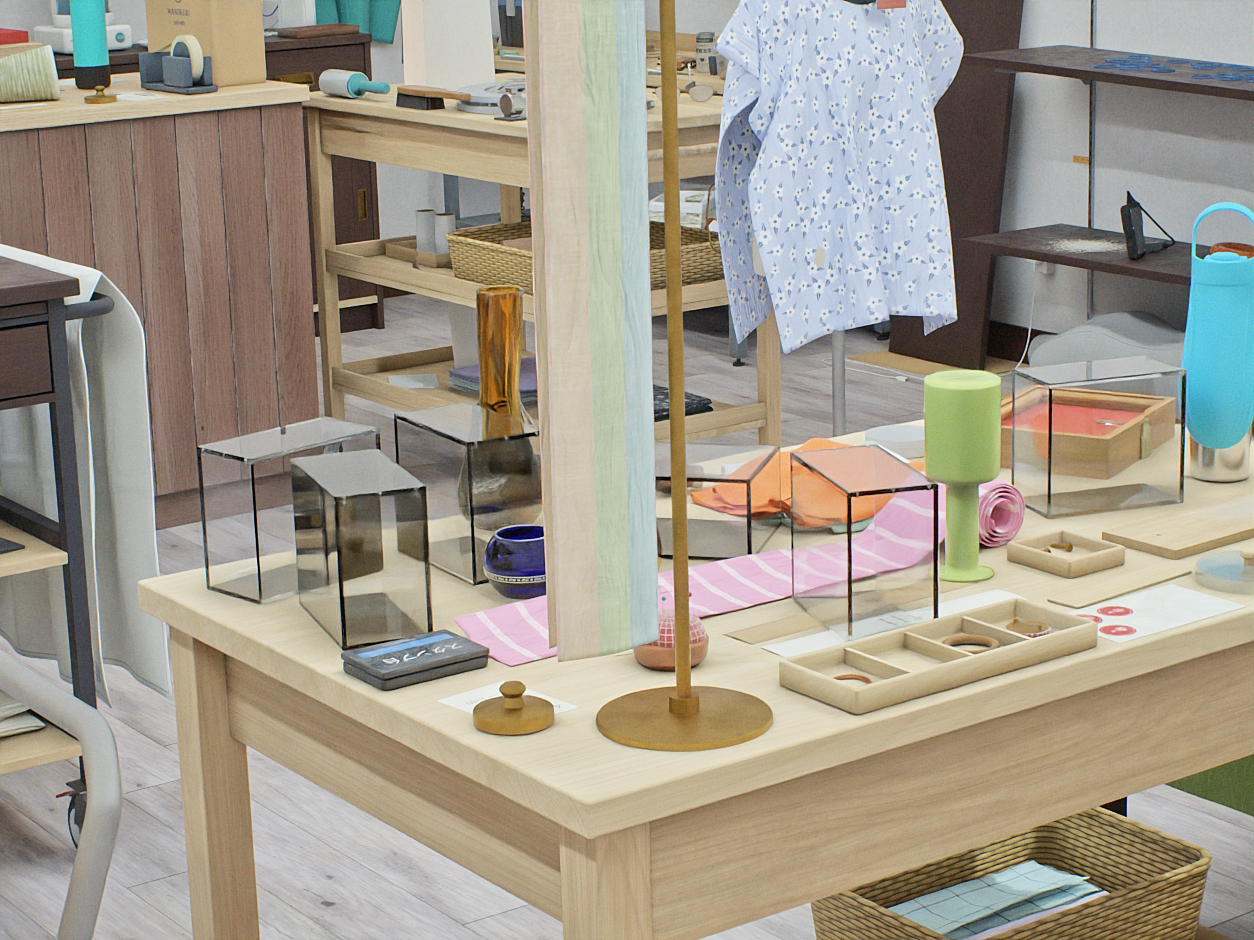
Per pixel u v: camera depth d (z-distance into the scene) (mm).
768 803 2044
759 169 4721
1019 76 6744
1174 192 6376
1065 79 6612
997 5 6682
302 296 5588
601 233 1909
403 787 2243
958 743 2156
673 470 2018
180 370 5451
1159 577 2403
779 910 2072
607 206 1909
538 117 1907
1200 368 2691
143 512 3733
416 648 2217
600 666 2210
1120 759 2277
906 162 4778
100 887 1877
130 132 5290
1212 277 2681
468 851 2169
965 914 2959
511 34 7970
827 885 2098
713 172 5279
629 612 1987
